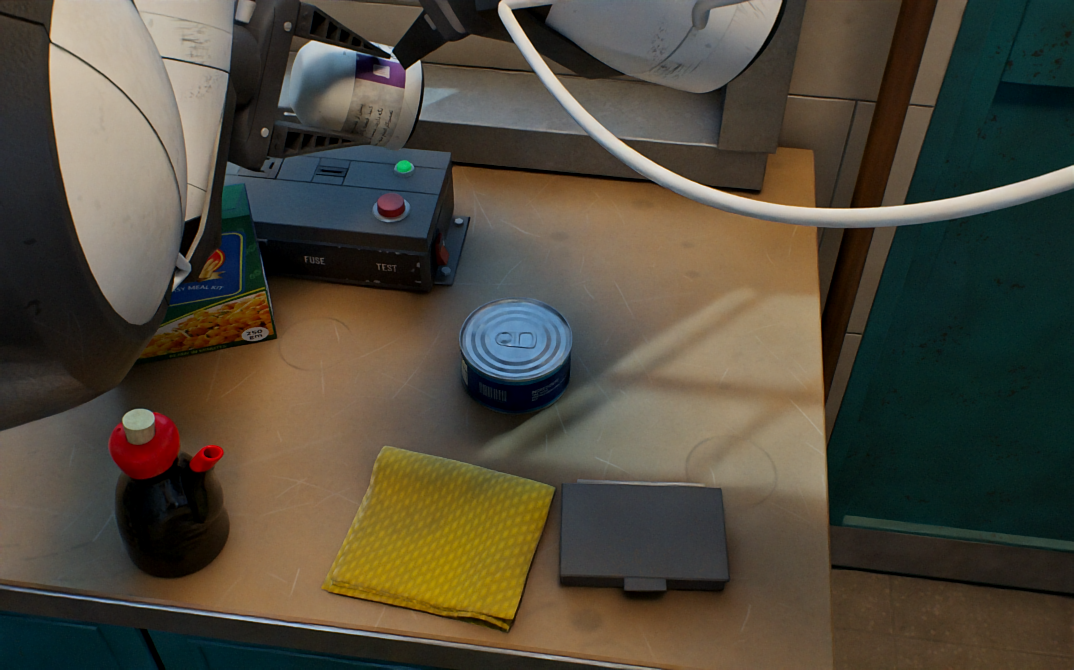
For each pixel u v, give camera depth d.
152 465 0.715
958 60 1.025
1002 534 1.791
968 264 1.414
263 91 0.746
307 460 0.849
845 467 1.702
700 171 1.044
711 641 0.755
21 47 0.180
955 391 1.578
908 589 1.873
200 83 0.565
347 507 0.822
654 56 0.556
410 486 0.819
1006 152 1.291
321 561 0.792
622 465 0.849
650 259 0.997
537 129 1.036
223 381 0.899
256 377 0.902
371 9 1.067
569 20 0.523
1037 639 1.816
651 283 0.977
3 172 0.177
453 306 0.956
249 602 0.770
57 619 0.844
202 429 0.867
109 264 0.200
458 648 0.756
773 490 0.835
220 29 0.573
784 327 0.944
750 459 0.854
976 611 1.848
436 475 0.823
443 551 0.792
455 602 0.764
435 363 0.914
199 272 0.584
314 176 0.970
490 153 1.061
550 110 1.055
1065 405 1.569
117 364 0.216
